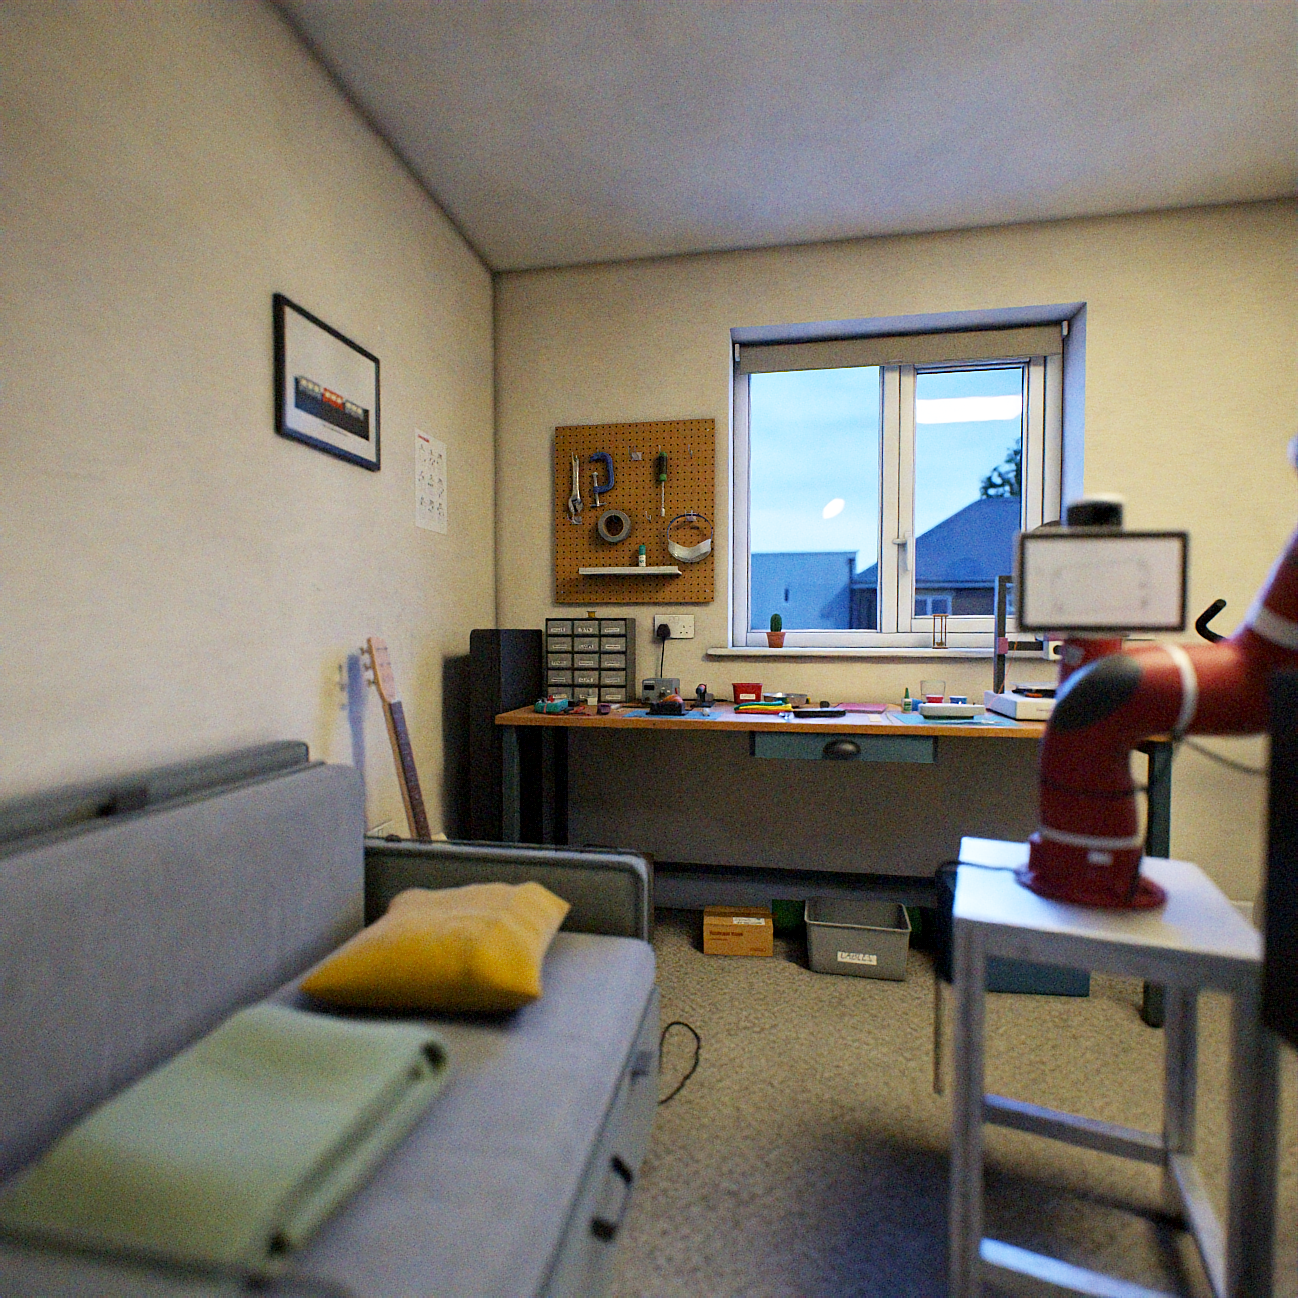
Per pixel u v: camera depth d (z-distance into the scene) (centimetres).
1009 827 253.8
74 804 107.4
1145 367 242.0
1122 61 177.0
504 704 232.7
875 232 253.0
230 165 148.7
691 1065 175.7
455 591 251.1
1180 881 118.9
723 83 184.2
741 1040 186.4
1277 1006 77.0
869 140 205.5
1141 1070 173.8
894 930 216.0
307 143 172.4
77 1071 91.9
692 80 183.2
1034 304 247.6
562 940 143.3
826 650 260.1
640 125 199.5
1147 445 242.6
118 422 124.1
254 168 155.4
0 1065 83.1
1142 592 112.2
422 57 175.9
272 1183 69.3
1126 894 108.0
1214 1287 101.5
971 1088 105.4
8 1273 54.5
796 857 267.4
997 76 181.8
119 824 109.9
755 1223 128.9
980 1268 105.8
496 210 239.9
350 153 189.4
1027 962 209.7
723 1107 160.2
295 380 166.4
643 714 222.6
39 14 110.6
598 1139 103.0
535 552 282.2
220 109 146.0
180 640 137.1
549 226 249.4
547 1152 85.9
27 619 109.4
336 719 184.9
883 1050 182.0
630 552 273.0
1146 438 242.5
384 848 159.6
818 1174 140.5
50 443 112.7
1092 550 112.6
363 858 155.6
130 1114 79.0
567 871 152.2
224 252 147.2
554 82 183.9
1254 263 235.4
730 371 271.5
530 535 282.4
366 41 171.1
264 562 159.1
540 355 279.5
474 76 181.9
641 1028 131.7
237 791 127.8
